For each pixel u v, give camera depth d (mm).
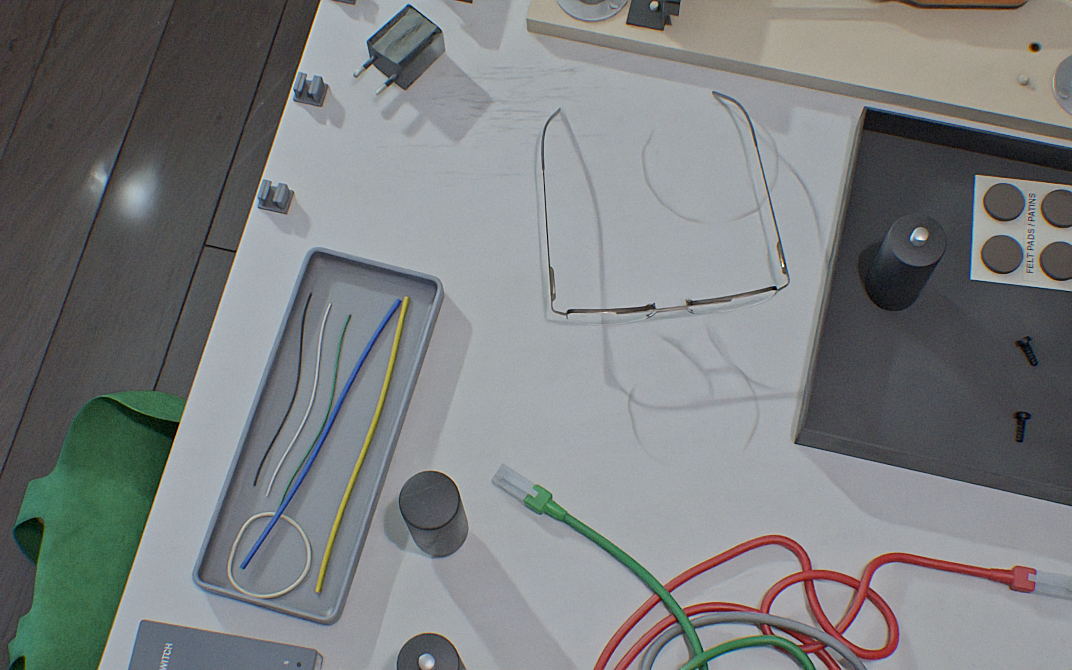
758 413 883
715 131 943
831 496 866
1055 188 922
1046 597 843
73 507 1331
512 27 972
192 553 865
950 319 897
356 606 852
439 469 877
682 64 960
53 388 1641
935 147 934
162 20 1788
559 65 962
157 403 1350
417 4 979
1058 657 832
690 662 814
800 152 937
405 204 933
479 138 946
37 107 1754
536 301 910
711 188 931
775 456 874
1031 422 875
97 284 1679
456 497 790
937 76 934
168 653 821
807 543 857
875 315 899
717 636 841
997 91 930
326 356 898
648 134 944
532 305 909
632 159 939
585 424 884
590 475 874
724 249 917
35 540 1449
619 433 881
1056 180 924
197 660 819
